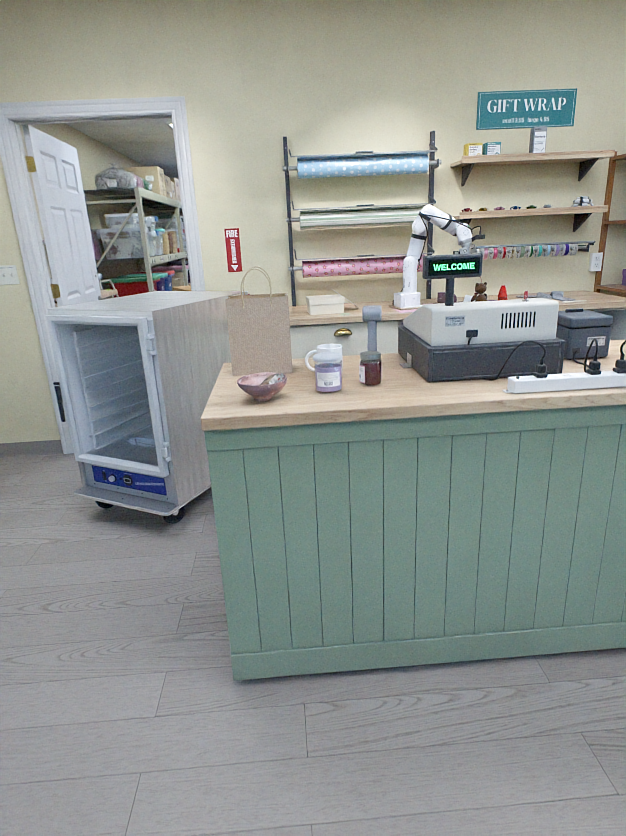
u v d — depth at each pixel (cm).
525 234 347.9
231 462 148.5
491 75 317.4
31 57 300.3
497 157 311.5
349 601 165.8
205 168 323.8
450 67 314.7
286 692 170.3
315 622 167.5
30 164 328.8
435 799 136.3
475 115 323.7
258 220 335.0
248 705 166.3
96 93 307.8
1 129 309.1
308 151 324.3
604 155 314.8
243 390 149.6
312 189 331.2
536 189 339.4
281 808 135.9
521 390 146.9
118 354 296.1
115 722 162.5
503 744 149.9
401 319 300.1
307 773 144.4
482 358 159.8
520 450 152.9
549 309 159.4
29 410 364.6
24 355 352.6
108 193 665.8
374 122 321.5
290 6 300.2
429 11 305.1
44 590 226.6
